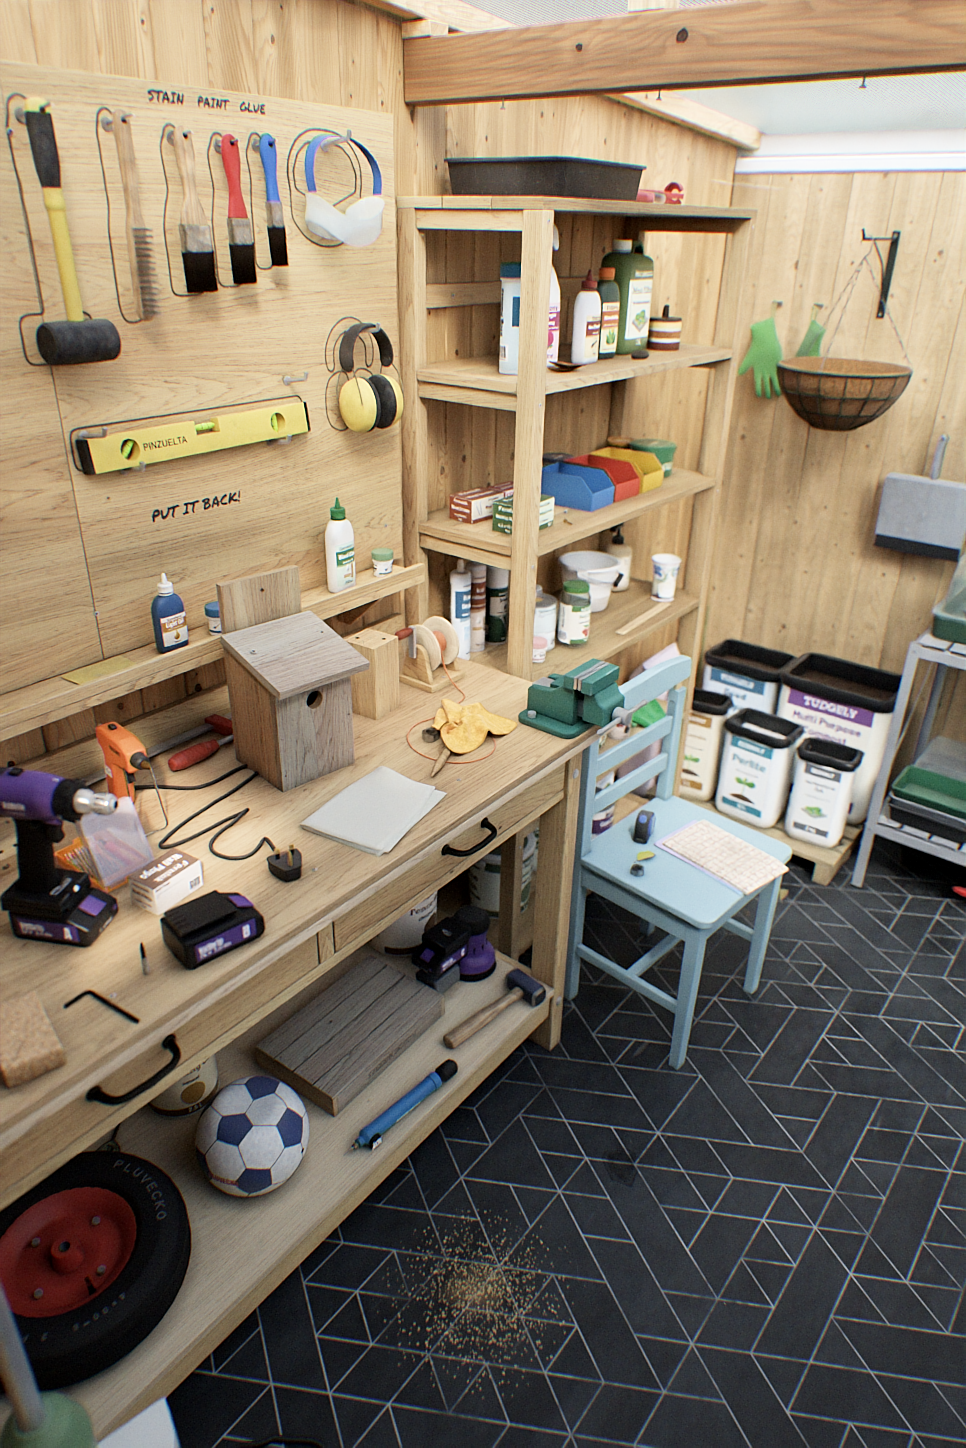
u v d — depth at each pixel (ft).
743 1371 5.690
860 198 9.040
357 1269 6.197
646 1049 7.902
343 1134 6.309
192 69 4.964
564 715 6.232
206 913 4.263
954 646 8.577
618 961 8.841
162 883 4.497
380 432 6.661
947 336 9.001
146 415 5.217
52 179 4.299
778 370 9.080
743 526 10.932
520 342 6.091
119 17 4.604
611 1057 7.819
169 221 4.988
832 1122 7.291
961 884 9.989
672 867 7.556
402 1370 5.658
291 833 5.162
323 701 5.500
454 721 6.183
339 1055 6.662
